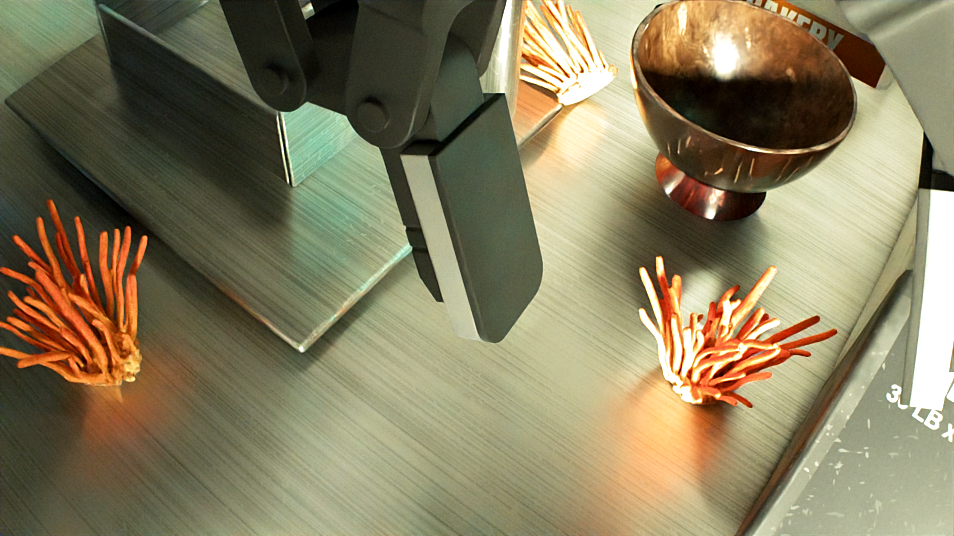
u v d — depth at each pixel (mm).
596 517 337
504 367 378
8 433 343
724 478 348
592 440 358
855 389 282
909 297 279
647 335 390
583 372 377
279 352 377
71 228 414
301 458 347
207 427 353
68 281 395
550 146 459
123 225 417
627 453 354
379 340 383
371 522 332
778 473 303
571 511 338
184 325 383
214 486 337
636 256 417
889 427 276
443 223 132
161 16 482
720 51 440
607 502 341
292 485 340
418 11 104
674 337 331
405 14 105
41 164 441
